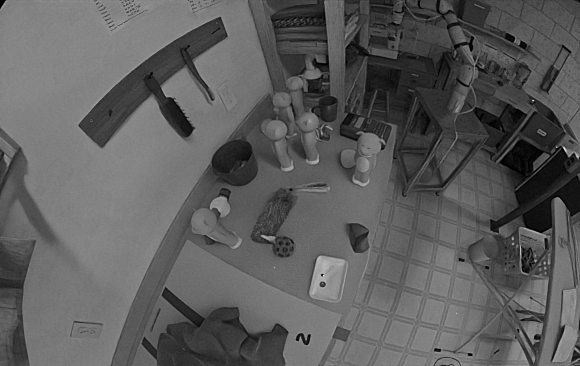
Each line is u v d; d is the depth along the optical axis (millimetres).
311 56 760
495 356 658
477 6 579
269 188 693
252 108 846
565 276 238
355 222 581
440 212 1379
